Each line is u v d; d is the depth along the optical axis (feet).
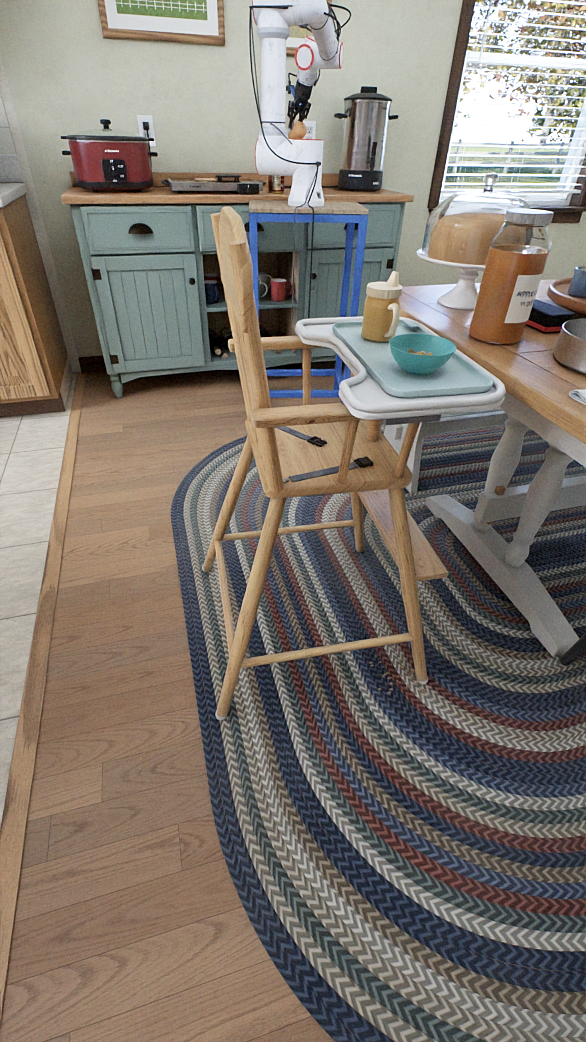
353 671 4.108
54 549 5.252
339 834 3.138
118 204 6.646
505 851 3.080
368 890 2.907
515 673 4.127
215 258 8.608
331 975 2.607
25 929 2.748
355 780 3.407
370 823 3.194
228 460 6.765
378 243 7.810
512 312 3.179
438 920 2.802
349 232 7.047
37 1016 2.478
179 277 7.360
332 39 5.921
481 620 4.574
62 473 6.435
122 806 3.262
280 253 8.803
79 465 6.623
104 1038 2.422
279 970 2.628
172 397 8.413
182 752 3.556
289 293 8.261
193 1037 2.430
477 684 4.032
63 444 7.064
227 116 7.500
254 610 3.314
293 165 6.092
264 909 2.826
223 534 4.584
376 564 5.158
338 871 2.985
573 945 2.725
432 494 6.202
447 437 7.416
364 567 5.117
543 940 2.737
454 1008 2.517
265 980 2.600
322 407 2.567
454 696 3.940
